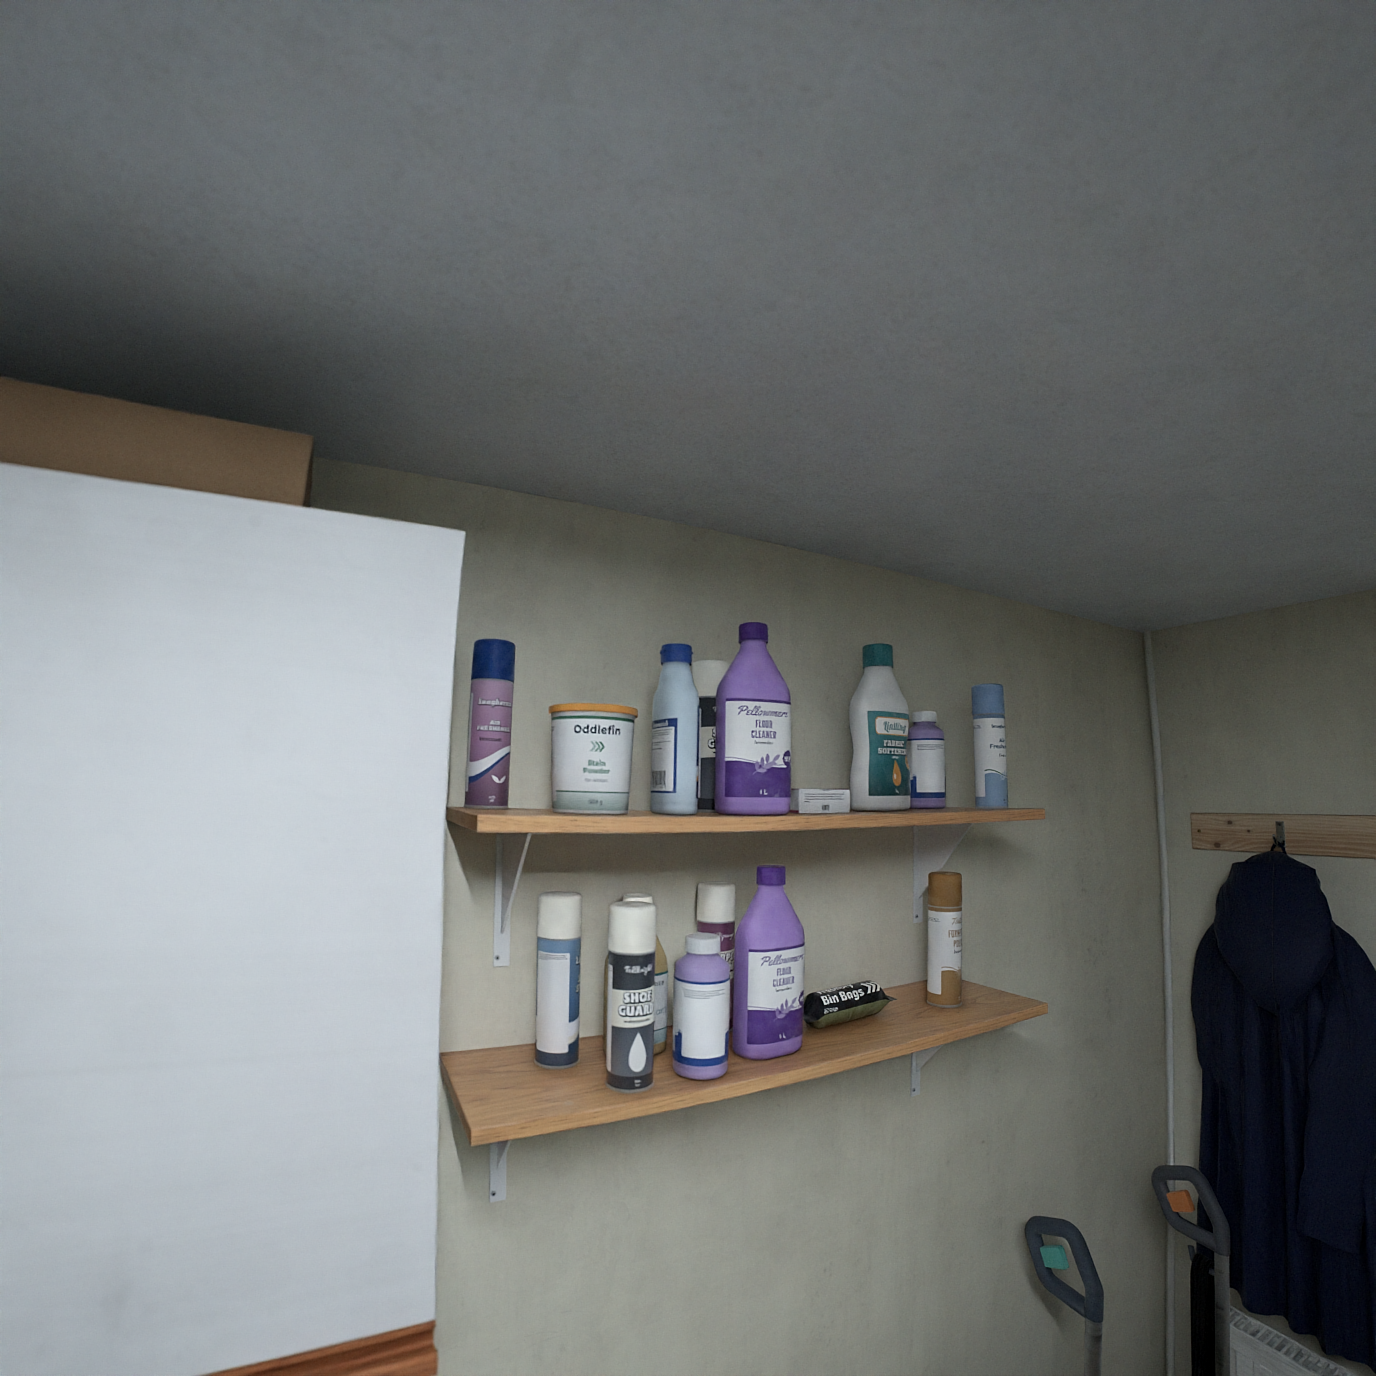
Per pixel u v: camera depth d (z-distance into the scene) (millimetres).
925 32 333
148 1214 429
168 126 385
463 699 906
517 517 975
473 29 338
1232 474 821
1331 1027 1170
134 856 463
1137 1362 1353
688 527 1101
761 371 676
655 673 1038
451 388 710
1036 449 799
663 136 408
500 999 868
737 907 1044
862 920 1149
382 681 564
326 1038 503
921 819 946
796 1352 976
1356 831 1236
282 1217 466
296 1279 463
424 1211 512
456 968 849
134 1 311
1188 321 548
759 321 597
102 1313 406
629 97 381
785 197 455
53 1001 425
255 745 512
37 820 437
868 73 360
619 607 1027
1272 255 464
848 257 511
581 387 712
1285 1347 1166
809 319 590
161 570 497
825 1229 1033
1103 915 1471
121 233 469
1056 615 1529
